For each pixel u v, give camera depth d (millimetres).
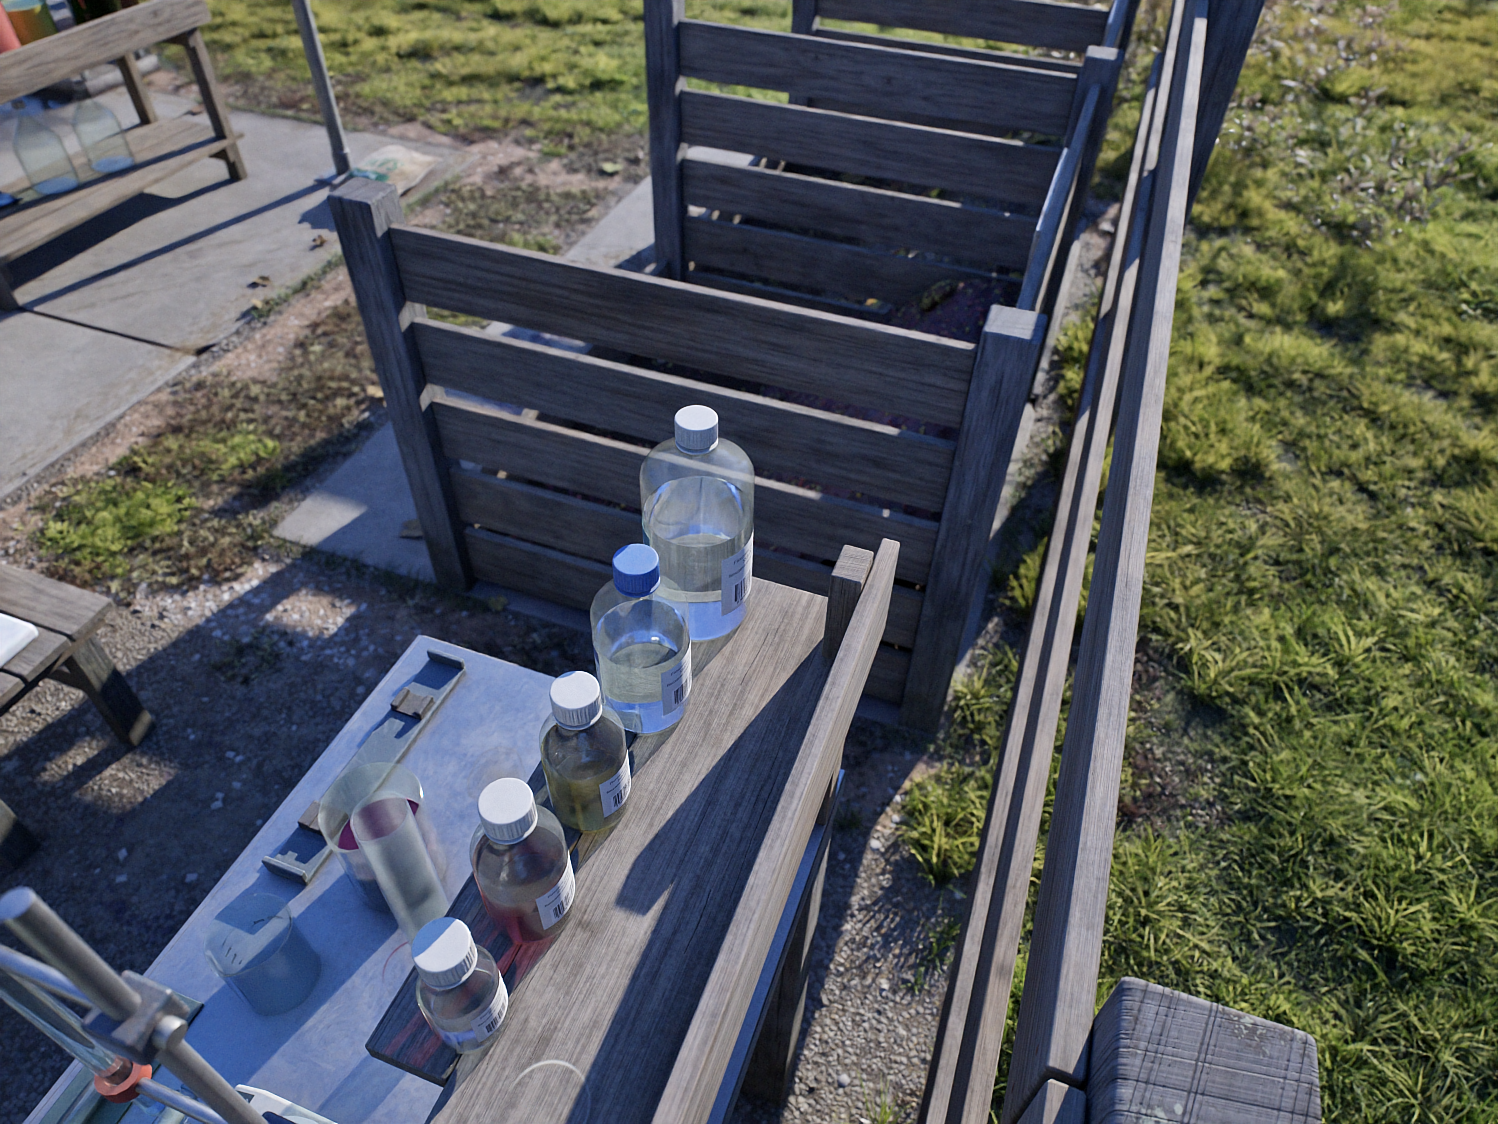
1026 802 1123
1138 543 881
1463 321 3481
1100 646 819
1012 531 2660
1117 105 4854
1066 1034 579
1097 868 655
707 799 753
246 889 976
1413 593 2522
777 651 860
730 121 2852
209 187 3997
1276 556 2589
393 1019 633
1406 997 1789
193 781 2037
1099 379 1846
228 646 2299
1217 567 2503
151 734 2120
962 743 2136
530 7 5650
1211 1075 517
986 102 2579
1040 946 701
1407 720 2223
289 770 2066
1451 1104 1646
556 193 4020
